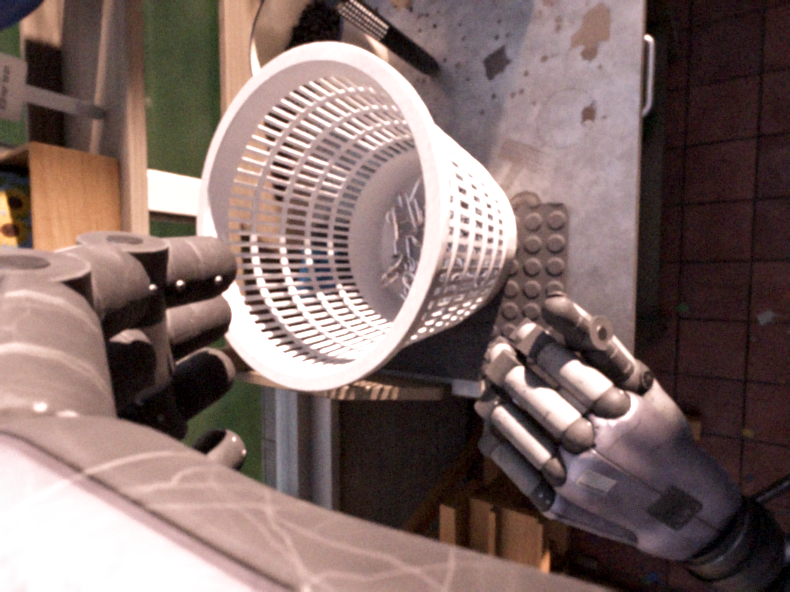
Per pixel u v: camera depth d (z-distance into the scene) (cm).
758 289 114.9
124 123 46.4
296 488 99.5
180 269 13.2
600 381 38.4
